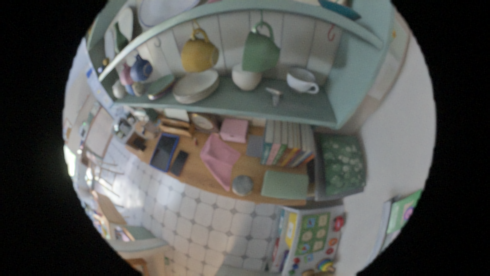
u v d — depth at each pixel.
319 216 0.445
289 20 0.222
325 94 0.348
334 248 0.252
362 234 0.153
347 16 0.080
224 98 0.342
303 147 0.358
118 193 0.847
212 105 0.327
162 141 0.611
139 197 0.965
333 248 0.249
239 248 0.740
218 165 0.539
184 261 0.473
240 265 0.561
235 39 0.300
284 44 0.289
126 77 0.238
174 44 0.313
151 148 0.590
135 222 0.643
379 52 0.085
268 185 0.373
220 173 0.514
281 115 0.296
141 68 0.222
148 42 0.284
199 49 0.179
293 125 0.405
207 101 0.339
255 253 0.690
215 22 0.253
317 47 0.265
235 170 0.526
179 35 0.284
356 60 0.170
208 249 0.697
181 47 0.327
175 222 0.872
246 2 0.102
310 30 0.228
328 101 0.327
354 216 0.309
